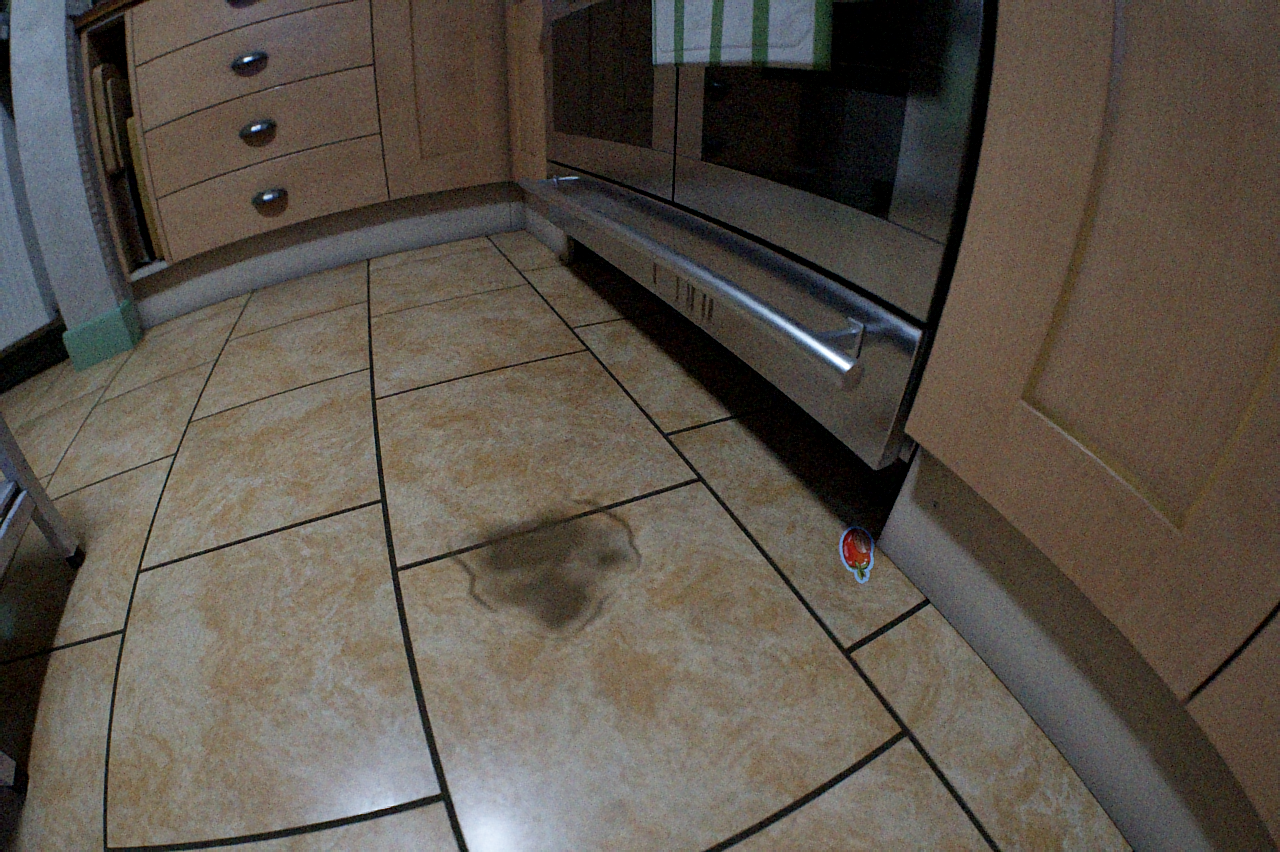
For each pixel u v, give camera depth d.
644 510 0.535
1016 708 0.343
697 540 0.504
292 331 0.903
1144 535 0.206
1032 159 0.211
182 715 0.324
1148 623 0.205
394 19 0.855
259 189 0.963
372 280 1.100
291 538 0.492
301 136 0.938
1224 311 0.135
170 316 1.042
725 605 0.445
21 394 0.819
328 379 0.750
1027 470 0.283
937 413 0.346
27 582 0.392
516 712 0.367
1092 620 0.275
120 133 0.706
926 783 0.309
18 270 0.680
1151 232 0.163
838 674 0.388
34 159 0.526
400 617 0.430
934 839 0.274
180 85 0.702
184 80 0.700
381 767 0.323
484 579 0.464
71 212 0.667
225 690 0.351
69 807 0.220
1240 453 0.139
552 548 0.493
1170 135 0.127
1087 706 0.278
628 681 0.390
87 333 0.836
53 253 0.686
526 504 0.539
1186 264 0.150
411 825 0.293
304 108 0.899
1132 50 0.121
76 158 0.604
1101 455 0.231
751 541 0.505
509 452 0.605
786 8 0.249
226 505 0.526
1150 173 0.149
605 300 0.956
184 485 0.551
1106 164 0.172
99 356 0.885
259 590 0.437
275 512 0.521
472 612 0.436
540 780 0.326
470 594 0.449
